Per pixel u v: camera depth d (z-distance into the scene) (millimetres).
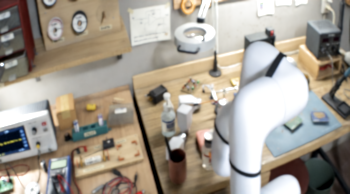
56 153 1214
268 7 1543
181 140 1150
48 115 1143
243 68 631
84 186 1082
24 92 1366
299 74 547
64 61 1089
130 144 1209
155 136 1252
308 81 1369
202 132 1204
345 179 1995
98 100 1463
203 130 1213
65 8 1126
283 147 1139
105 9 1176
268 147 1148
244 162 530
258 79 543
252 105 506
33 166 1164
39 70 1060
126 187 1066
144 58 1477
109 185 1080
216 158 737
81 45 1170
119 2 1329
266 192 615
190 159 1146
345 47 1844
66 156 1139
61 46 1184
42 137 1170
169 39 1472
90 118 1367
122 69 1469
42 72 1065
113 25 1213
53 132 1191
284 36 1654
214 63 1521
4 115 1152
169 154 1029
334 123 1203
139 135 1263
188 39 1055
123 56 1442
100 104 1438
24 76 1048
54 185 996
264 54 589
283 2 1554
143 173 1113
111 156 1167
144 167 1134
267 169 1106
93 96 1472
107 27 1209
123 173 1118
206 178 1073
